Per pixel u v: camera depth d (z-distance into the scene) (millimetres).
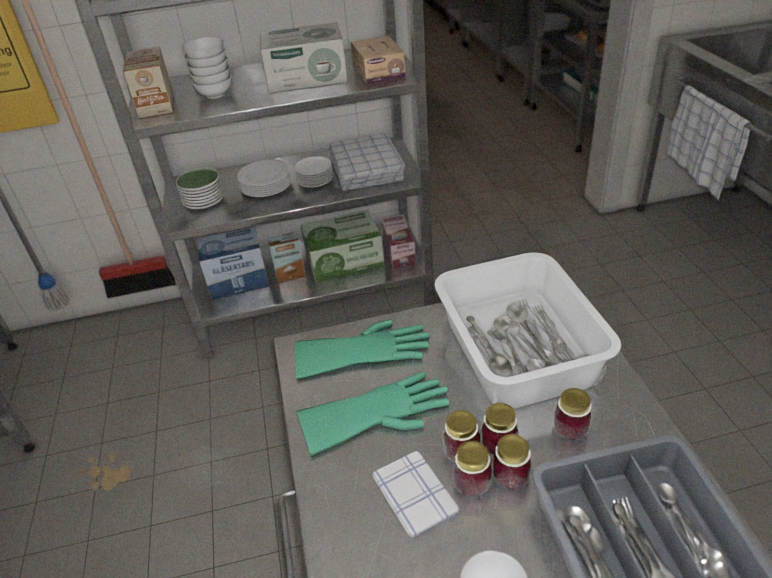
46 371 2638
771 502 1945
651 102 2872
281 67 2093
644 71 2809
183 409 2421
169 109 2062
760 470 2035
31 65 2160
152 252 2785
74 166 2473
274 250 2559
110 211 2545
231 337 2720
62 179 2493
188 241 2743
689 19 2705
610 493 1049
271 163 2470
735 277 2784
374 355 1321
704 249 2955
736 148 2344
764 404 2237
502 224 3236
